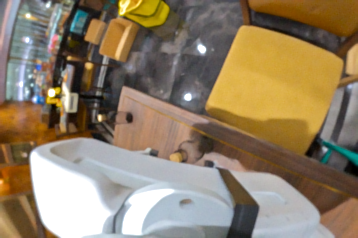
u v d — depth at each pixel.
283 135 0.370
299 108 0.339
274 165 0.174
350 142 0.445
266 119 0.405
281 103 0.374
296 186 0.149
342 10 0.130
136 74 1.592
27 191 0.687
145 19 1.284
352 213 0.084
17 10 1.337
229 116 0.485
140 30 1.611
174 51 1.245
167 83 1.285
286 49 0.356
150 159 0.098
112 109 1.955
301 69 0.330
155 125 0.322
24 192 0.656
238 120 0.465
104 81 2.205
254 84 0.427
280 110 0.376
